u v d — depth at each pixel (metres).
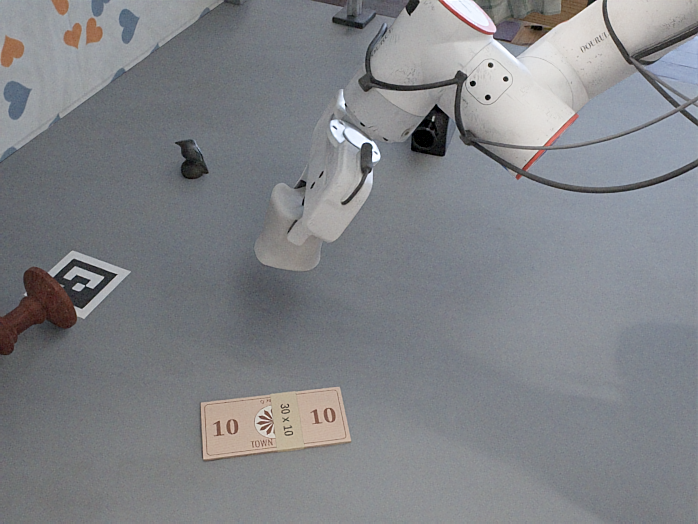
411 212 1.061
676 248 1.015
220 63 1.351
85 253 0.991
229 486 0.751
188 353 0.873
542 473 0.767
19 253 0.989
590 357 0.877
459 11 0.721
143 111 1.236
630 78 1.337
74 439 0.787
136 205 1.063
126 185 1.095
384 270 0.976
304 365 0.863
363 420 0.810
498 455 0.781
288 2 1.533
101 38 1.248
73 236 1.014
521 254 1.002
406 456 0.779
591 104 1.272
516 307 0.933
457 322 0.913
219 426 0.797
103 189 1.088
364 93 0.775
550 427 0.807
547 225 1.045
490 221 1.049
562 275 0.974
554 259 0.996
